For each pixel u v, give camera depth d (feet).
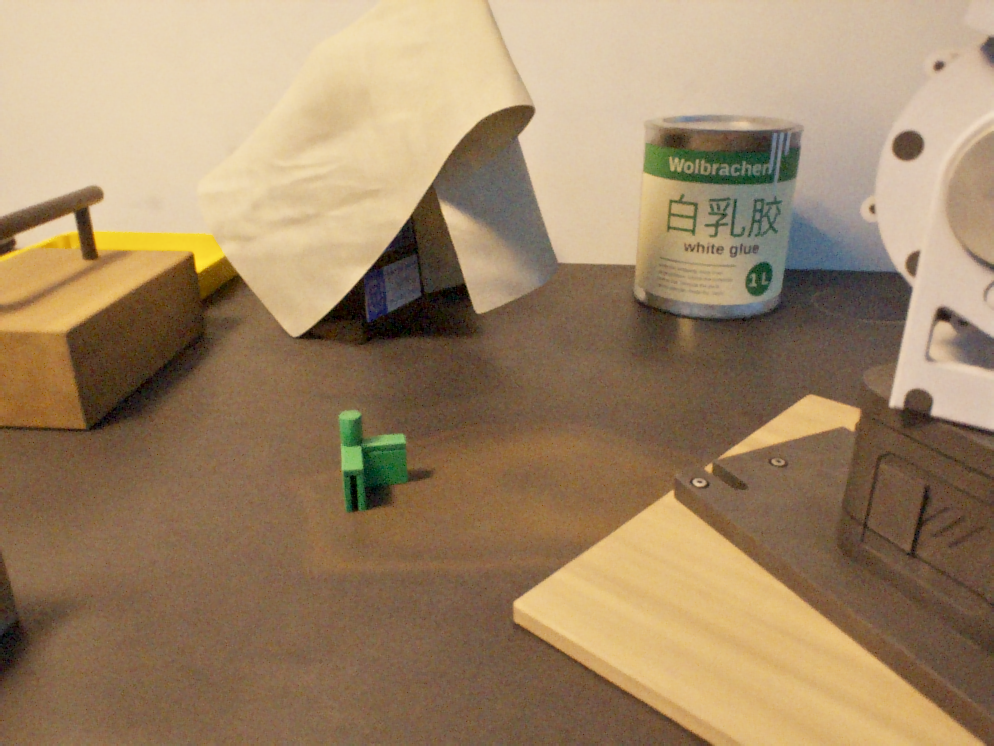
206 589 1.013
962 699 0.768
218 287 2.147
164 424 1.430
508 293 1.584
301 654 0.909
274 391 1.558
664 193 1.889
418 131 1.482
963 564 0.827
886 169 0.792
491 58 1.355
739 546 1.033
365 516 1.164
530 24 2.192
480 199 1.526
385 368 1.662
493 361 1.697
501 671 0.885
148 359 1.600
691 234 1.875
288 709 0.836
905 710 0.793
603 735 0.806
